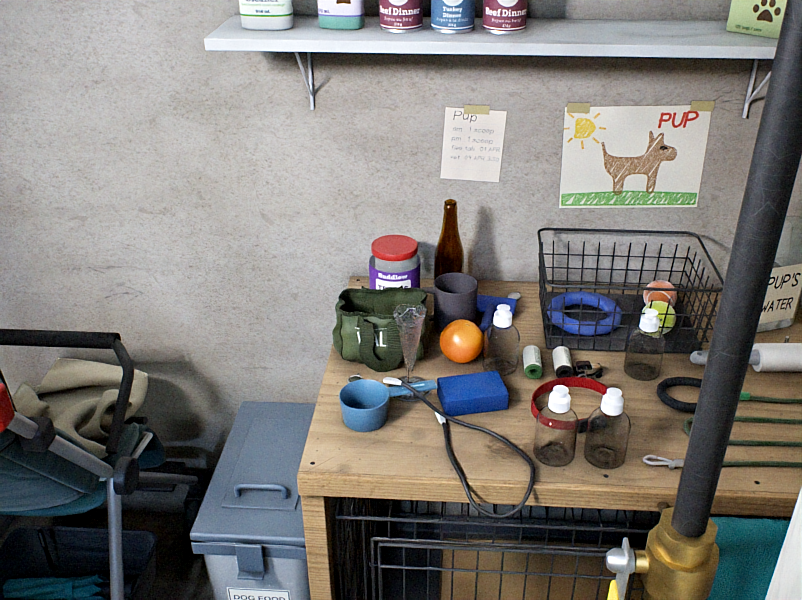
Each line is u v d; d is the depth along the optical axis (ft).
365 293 5.087
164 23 5.125
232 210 5.758
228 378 6.518
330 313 6.144
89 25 5.162
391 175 5.547
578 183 5.486
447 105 5.276
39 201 5.820
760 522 3.910
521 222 5.663
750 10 4.525
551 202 5.573
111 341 5.344
